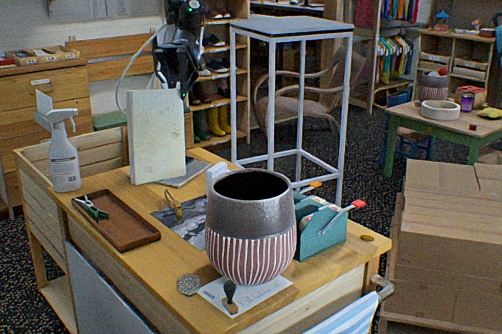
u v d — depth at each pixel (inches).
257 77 258.93
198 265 47.44
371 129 183.05
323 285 46.12
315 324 49.11
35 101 114.55
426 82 137.16
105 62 139.04
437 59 198.47
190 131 147.05
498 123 126.17
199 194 61.41
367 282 52.16
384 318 81.80
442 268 77.21
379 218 121.52
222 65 160.54
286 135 176.68
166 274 46.07
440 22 208.95
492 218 80.40
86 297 62.52
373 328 85.66
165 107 46.84
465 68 191.70
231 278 43.40
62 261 72.16
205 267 47.14
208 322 40.07
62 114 59.03
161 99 46.41
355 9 200.78
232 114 115.38
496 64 185.58
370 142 170.45
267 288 44.19
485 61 195.07
